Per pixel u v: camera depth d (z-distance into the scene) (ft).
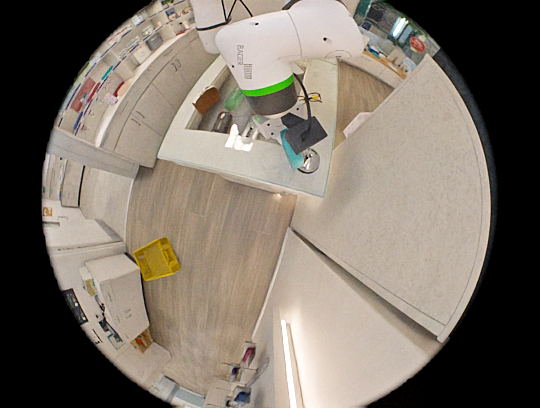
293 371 0.650
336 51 0.373
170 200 4.493
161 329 3.930
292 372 0.635
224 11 0.416
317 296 1.209
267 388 0.415
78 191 4.190
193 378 3.303
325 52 0.397
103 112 1.697
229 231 4.409
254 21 0.271
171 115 4.340
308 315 1.183
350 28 0.215
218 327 4.073
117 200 4.504
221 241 4.383
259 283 4.267
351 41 0.280
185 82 4.073
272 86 0.609
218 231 4.409
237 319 4.127
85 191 4.583
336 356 0.467
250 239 4.389
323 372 0.417
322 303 1.055
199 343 3.932
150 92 2.729
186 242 4.375
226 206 4.471
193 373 3.454
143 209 4.467
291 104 0.767
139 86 2.137
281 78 0.579
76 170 3.544
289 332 1.343
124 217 4.437
